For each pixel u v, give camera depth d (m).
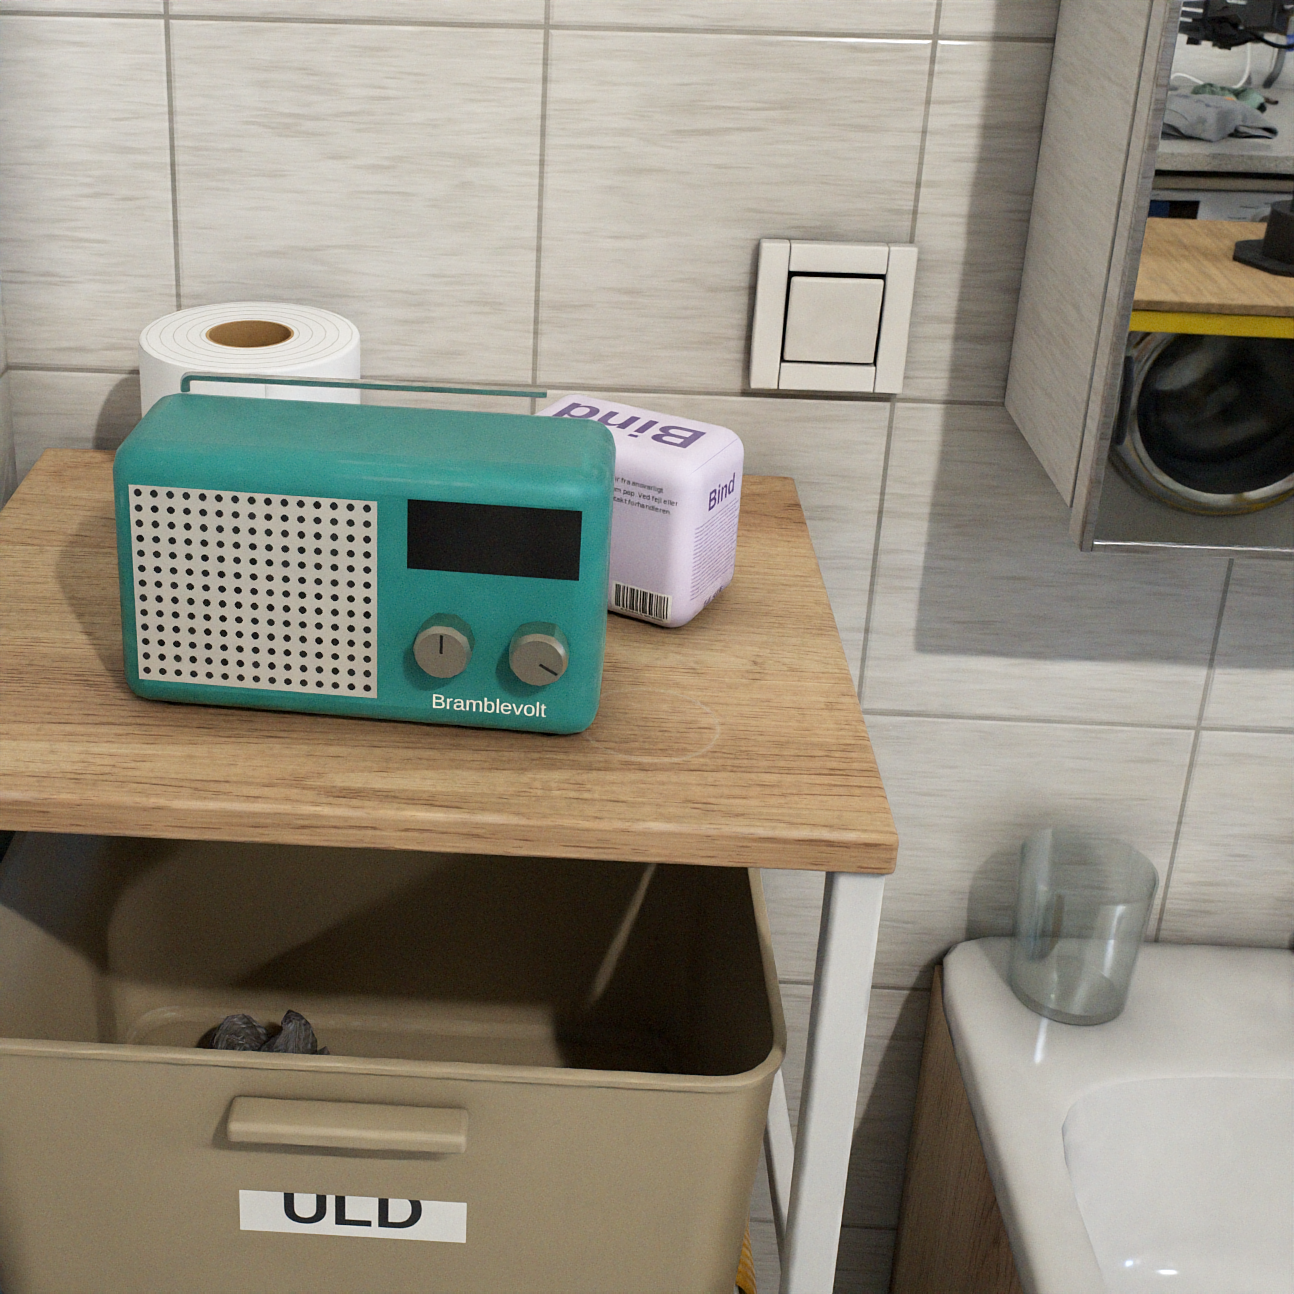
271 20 0.939
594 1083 0.742
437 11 0.932
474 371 1.005
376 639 0.721
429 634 0.701
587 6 0.927
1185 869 1.096
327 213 0.976
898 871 1.110
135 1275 0.813
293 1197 0.785
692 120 0.945
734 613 0.843
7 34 0.951
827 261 0.955
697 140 0.949
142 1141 0.776
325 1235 0.794
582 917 1.071
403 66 0.944
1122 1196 1.020
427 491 0.695
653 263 0.975
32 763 0.713
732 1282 0.814
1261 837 1.085
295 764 0.715
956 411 0.996
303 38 0.942
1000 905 1.114
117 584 0.860
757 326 0.970
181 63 0.951
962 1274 1.032
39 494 0.957
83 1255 0.809
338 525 0.704
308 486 0.701
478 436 0.723
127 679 0.749
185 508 0.711
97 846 1.025
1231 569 1.021
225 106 0.958
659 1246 0.785
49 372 1.021
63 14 0.945
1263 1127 1.015
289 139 0.962
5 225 0.990
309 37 0.942
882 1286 1.235
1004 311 0.973
